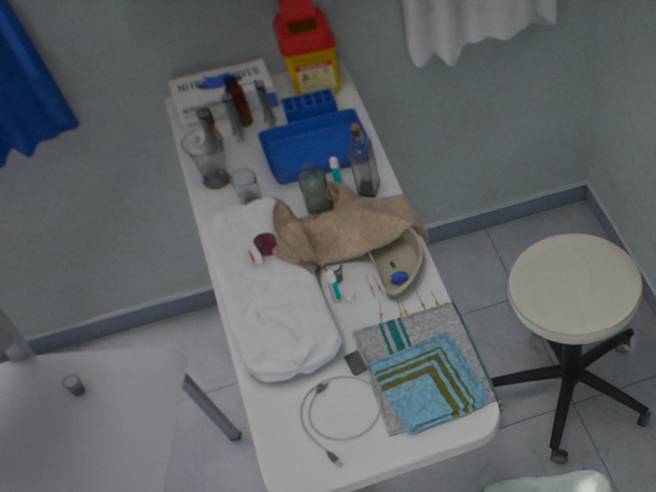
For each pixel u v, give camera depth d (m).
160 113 2.237
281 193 2.022
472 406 1.693
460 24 2.294
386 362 1.735
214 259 1.823
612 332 2.158
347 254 1.877
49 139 2.146
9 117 2.011
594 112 2.773
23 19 1.939
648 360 2.715
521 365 2.699
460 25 2.296
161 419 2.059
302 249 1.826
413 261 1.909
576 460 2.517
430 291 1.866
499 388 2.650
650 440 2.557
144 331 2.752
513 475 2.487
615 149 2.706
